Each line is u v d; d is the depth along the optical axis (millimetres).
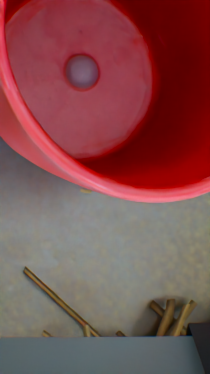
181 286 404
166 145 363
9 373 80
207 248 409
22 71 379
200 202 409
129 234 398
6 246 381
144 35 396
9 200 382
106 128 389
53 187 389
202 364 74
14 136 319
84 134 386
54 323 385
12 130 312
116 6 393
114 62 391
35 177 386
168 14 378
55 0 385
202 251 408
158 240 402
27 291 382
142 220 400
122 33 394
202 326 86
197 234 407
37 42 381
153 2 380
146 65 396
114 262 395
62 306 381
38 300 384
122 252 396
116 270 395
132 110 393
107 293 393
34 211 385
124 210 398
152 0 380
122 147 390
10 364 82
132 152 381
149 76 396
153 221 402
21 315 381
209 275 408
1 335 378
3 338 87
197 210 408
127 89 393
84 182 293
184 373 80
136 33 396
